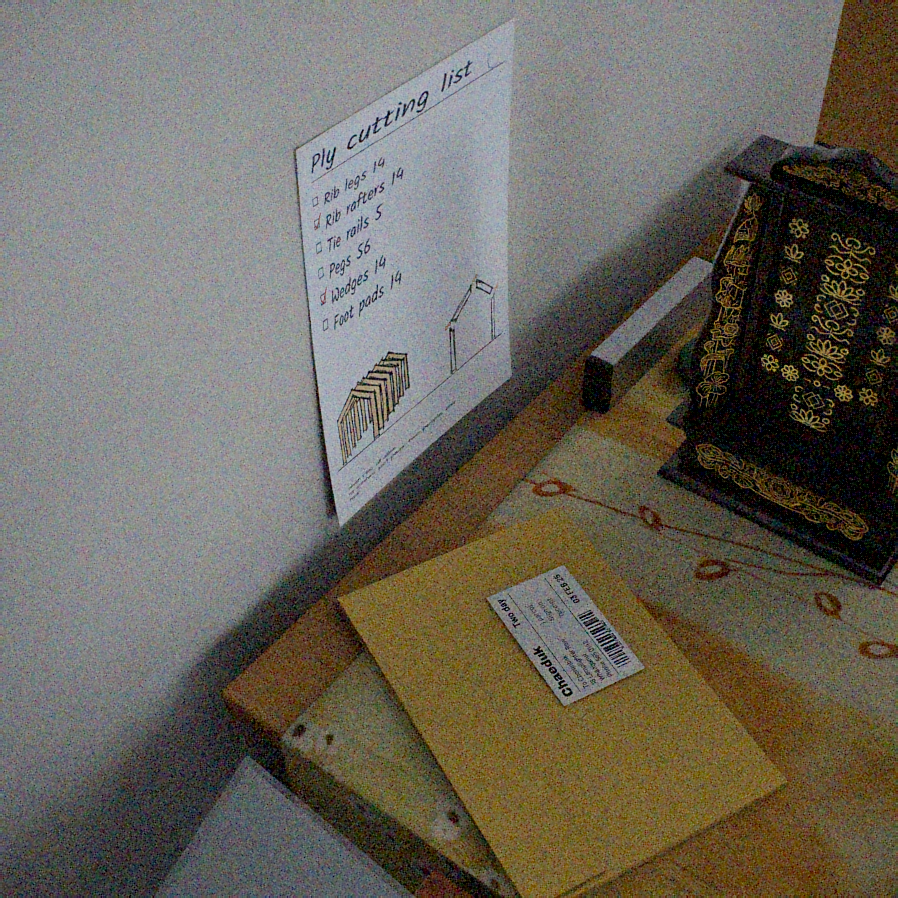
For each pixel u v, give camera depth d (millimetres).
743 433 925
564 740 806
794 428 917
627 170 1085
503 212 941
